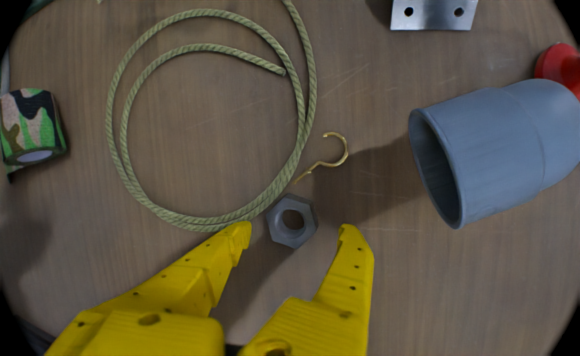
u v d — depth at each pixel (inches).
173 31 7.60
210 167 7.78
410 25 6.25
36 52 8.80
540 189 3.24
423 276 6.93
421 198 6.76
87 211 8.87
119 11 7.90
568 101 2.94
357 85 6.79
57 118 8.18
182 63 7.64
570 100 2.96
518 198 3.13
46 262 9.65
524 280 6.41
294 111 7.16
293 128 7.21
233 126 7.53
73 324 2.16
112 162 8.45
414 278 6.98
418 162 4.68
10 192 9.78
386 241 7.03
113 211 8.63
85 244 9.05
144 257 8.56
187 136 7.83
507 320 6.58
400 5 5.94
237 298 8.04
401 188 6.83
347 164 7.03
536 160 2.86
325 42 6.83
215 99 7.55
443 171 4.58
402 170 6.78
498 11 5.92
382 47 6.58
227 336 8.25
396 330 7.20
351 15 6.64
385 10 6.47
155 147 8.07
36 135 7.25
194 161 7.86
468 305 6.76
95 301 9.26
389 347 7.29
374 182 6.94
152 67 7.65
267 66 6.98
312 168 7.06
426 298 6.97
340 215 7.20
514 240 6.39
